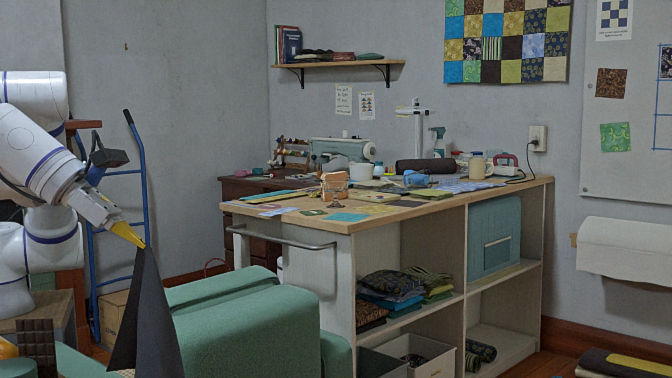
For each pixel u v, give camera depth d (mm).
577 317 3122
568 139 3043
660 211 2809
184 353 1454
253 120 4326
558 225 3129
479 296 3380
